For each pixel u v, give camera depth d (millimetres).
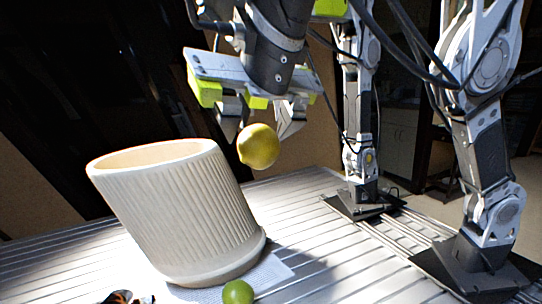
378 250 593
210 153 423
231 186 474
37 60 2849
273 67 244
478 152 304
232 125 288
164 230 421
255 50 234
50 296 547
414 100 3012
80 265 635
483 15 217
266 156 336
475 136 293
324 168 1113
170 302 505
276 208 823
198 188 413
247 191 953
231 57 251
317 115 1809
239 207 497
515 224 387
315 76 314
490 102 267
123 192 378
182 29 1314
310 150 1930
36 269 635
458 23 241
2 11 2576
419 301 459
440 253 508
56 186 1311
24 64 2820
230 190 470
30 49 2786
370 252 601
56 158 1304
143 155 491
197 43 1286
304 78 302
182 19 1247
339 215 746
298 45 233
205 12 331
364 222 660
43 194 1311
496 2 208
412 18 2441
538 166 3337
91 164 401
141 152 486
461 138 316
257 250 547
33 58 2828
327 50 1611
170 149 509
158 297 519
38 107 2929
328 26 1541
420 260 509
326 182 974
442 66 233
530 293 455
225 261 497
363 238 639
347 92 554
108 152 3577
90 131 3376
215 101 252
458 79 250
